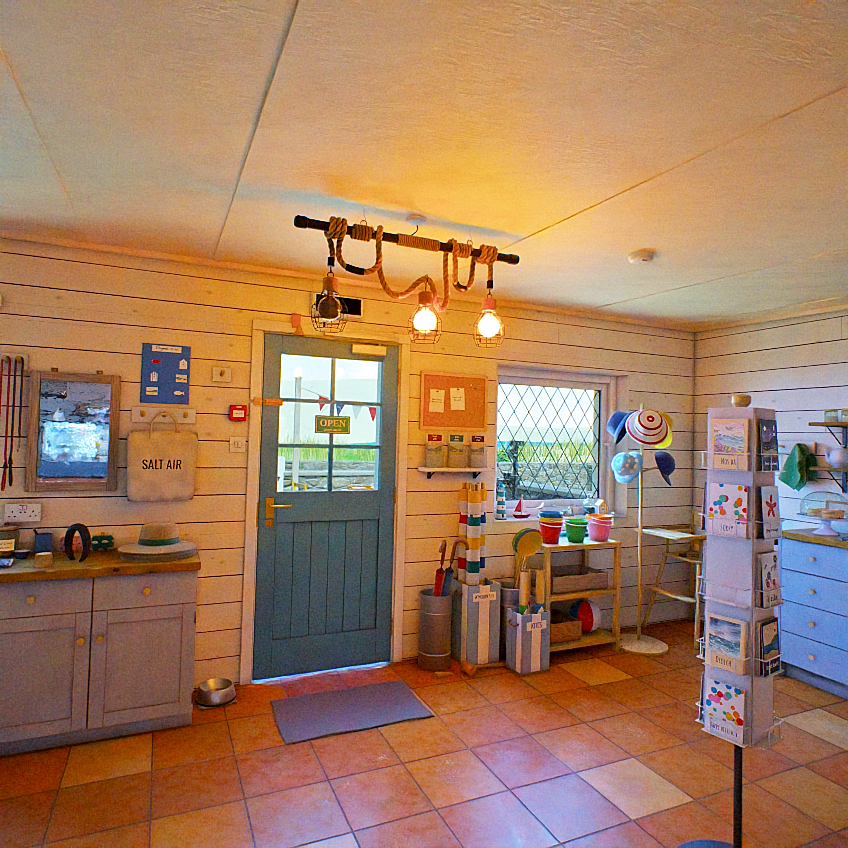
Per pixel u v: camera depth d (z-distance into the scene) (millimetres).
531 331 4093
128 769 2405
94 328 2980
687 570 4676
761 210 2182
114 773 2374
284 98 1526
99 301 2992
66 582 2534
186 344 3160
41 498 2874
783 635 3538
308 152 1849
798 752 2680
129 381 3043
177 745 2597
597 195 2102
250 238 2781
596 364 4328
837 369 3736
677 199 2109
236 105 1583
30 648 2482
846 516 3502
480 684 3325
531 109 1545
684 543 4675
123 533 3019
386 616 3608
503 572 3964
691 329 4698
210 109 1609
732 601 1825
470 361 3885
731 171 1866
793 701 3213
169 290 3130
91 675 2567
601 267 3046
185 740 2641
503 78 1411
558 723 2892
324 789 2306
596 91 1451
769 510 1802
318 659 3428
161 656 2690
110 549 2936
